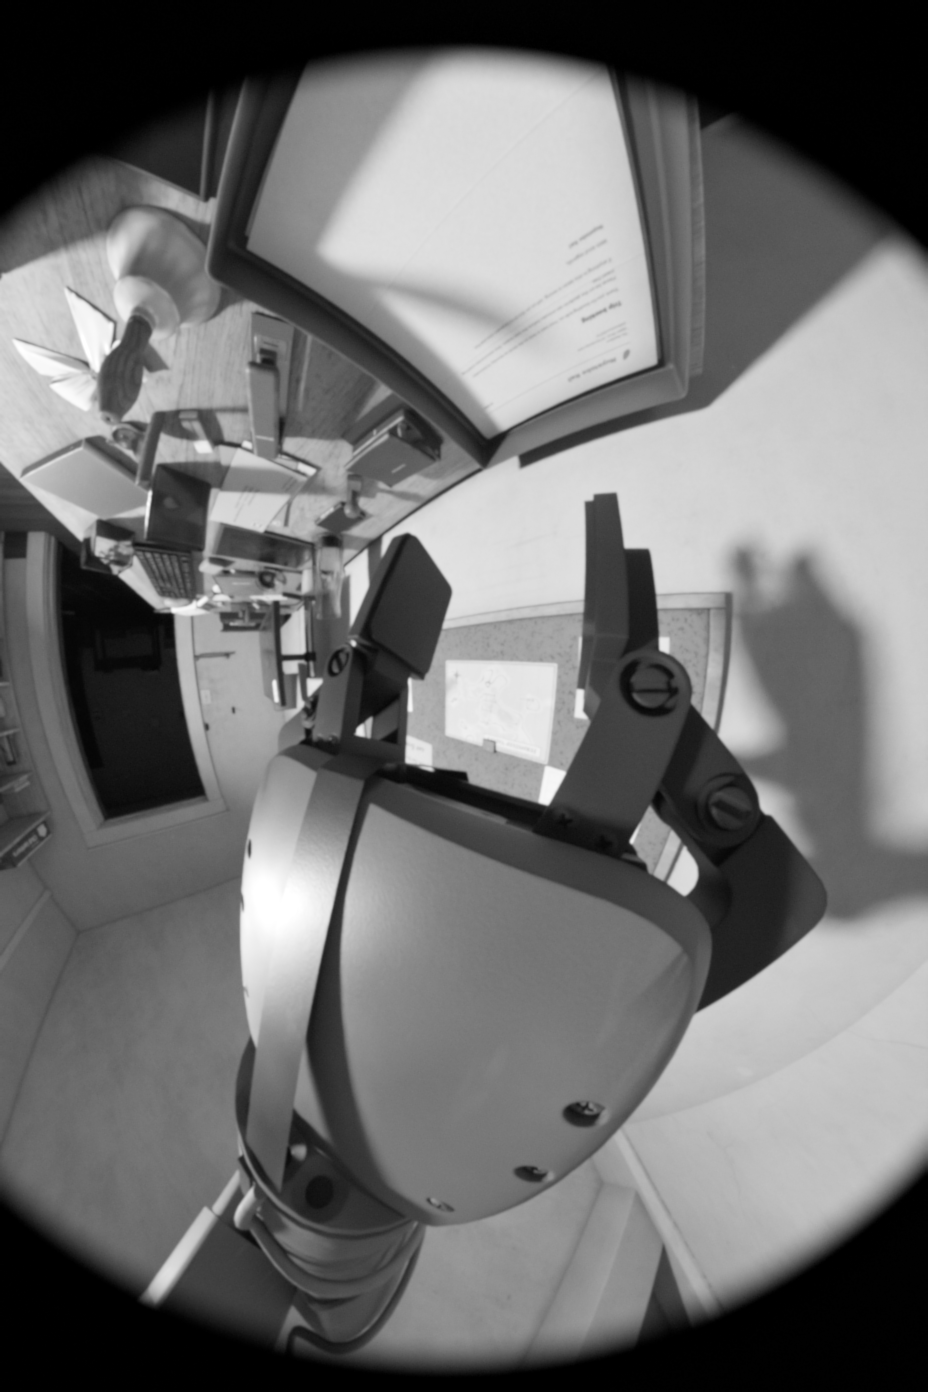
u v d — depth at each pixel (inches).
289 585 30.11
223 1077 14.78
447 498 14.89
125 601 65.53
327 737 2.22
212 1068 15.37
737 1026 4.75
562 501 9.89
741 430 3.82
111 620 74.85
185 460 6.99
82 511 6.16
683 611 7.21
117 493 6.27
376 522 17.81
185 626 48.67
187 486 8.15
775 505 4.06
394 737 2.93
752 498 4.55
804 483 3.07
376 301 2.85
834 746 3.96
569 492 9.52
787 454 3.09
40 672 22.97
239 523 13.63
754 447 3.78
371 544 22.63
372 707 3.03
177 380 3.33
